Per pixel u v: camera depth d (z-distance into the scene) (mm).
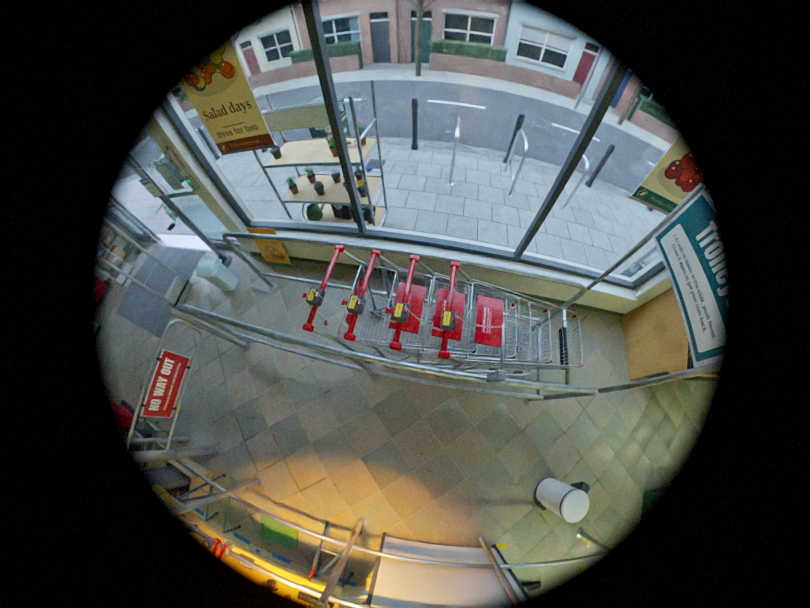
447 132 3975
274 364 2009
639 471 1417
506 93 5699
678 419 1579
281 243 2265
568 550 1184
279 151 1730
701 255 499
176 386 1235
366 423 1797
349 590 1104
